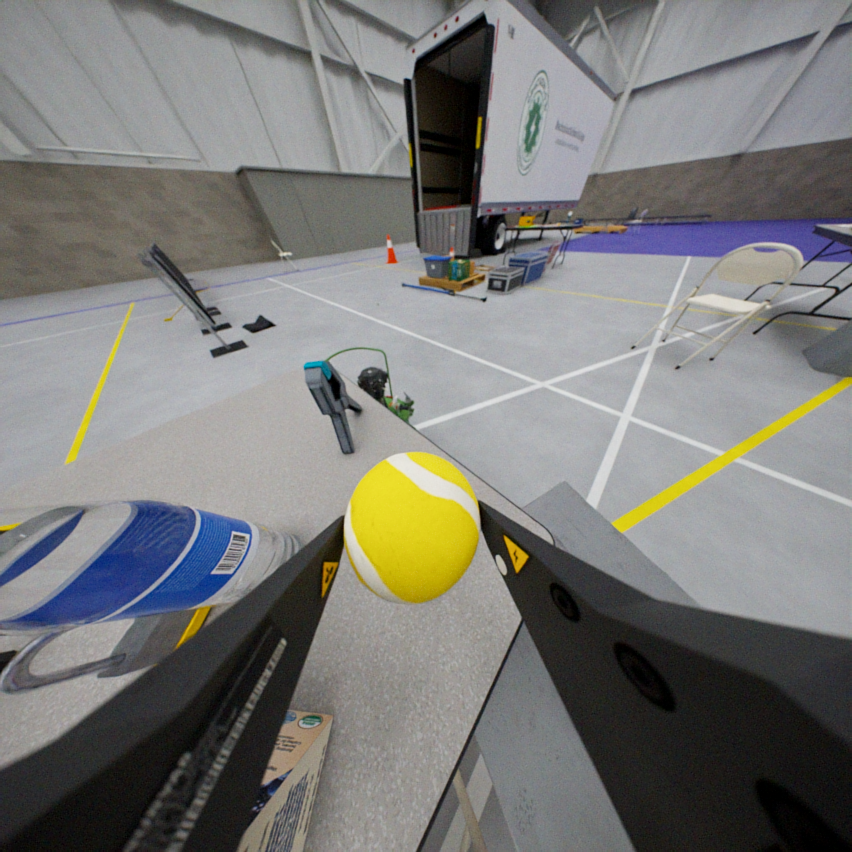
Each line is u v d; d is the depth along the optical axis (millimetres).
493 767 184
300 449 346
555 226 4201
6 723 162
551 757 186
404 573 60
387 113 8816
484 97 3782
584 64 5064
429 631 186
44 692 172
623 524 879
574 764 183
